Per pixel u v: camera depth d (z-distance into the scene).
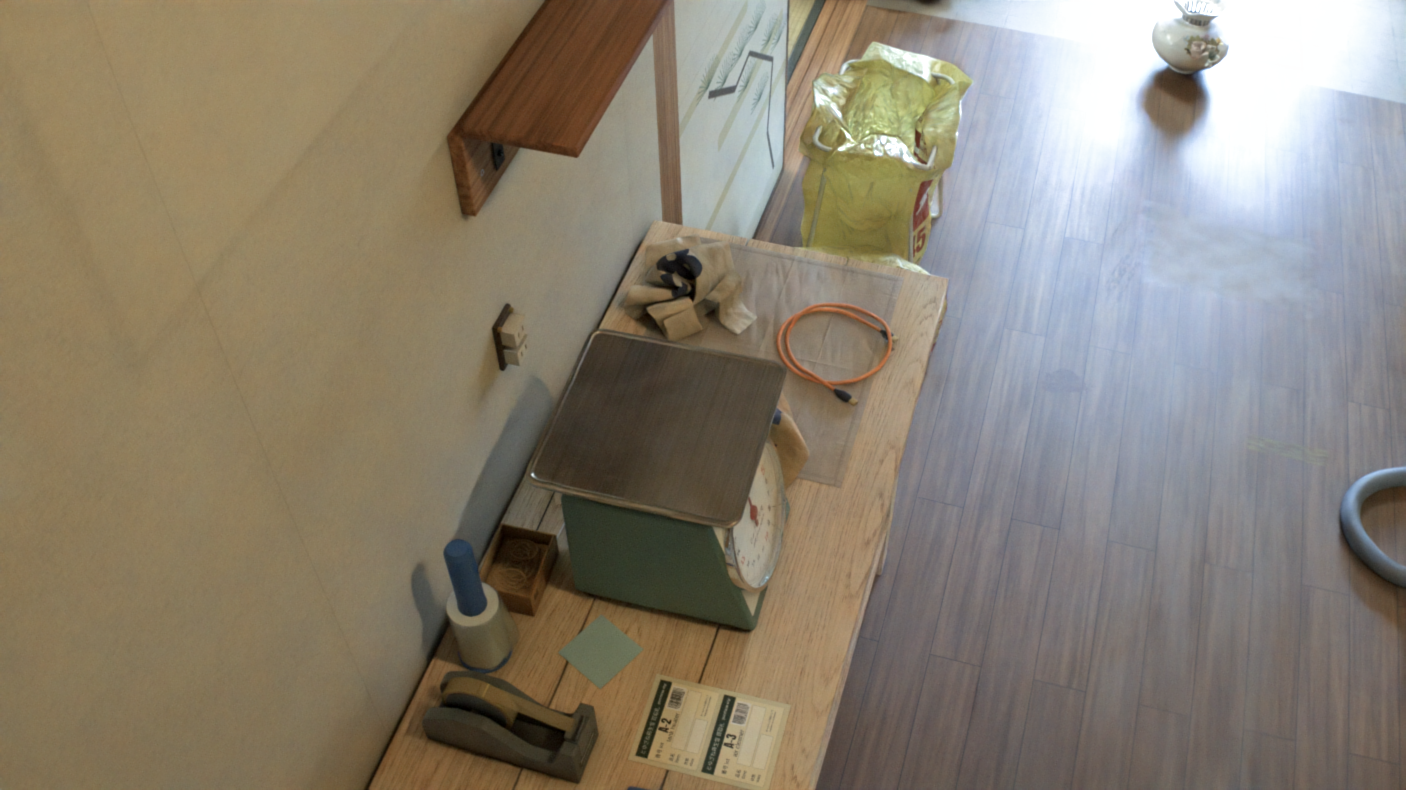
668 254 2.040
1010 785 2.323
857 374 1.971
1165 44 3.672
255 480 1.177
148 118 0.923
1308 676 2.447
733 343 2.018
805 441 1.887
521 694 1.561
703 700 1.615
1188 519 2.704
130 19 0.879
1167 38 3.666
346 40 1.164
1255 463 2.798
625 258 2.146
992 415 2.905
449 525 1.655
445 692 1.529
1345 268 3.203
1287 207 3.360
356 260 1.275
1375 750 2.337
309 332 1.216
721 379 1.609
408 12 1.263
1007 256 3.248
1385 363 2.986
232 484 1.140
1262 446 2.828
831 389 1.941
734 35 2.668
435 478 1.580
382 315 1.354
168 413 1.025
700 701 1.614
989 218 3.343
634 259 2.149
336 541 1.360
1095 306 3.126
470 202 1.470
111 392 0.949
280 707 1.311
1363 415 2.881
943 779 2.335
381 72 1.240
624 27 1.509
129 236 0.932
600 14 1.529
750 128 2.994
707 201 2.750
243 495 1.162
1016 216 3.347
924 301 2.073
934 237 3.298
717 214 2.862
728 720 1.596
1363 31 3.918
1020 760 2.355
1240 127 3.589
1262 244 3.266
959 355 3.028
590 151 1.868
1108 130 3.583
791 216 3.360
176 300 1.005
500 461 1.785
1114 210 3.358
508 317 1.677
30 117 0.807
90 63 0.850
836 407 1.928
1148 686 2.447
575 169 1.824
